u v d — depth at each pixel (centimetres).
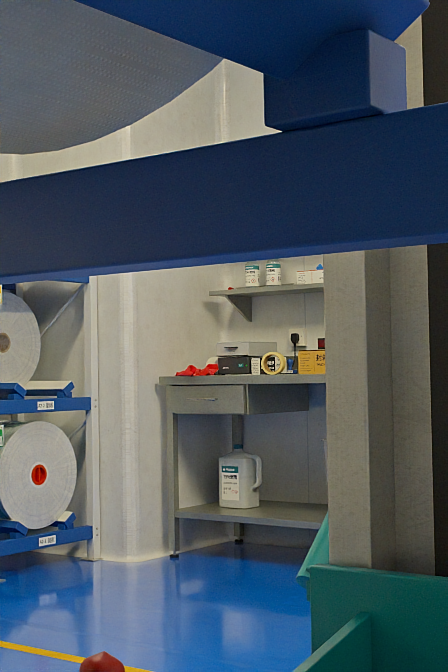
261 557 492.9
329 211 51.5
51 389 486.7
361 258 108.2
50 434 481.2
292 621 365.1
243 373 495.7
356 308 108.4
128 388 491.8
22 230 64.4
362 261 108.2
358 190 50.6
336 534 109.3
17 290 528.9
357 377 108.2
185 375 487.8
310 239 52.1
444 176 48.0
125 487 490.5
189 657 321.0
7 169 533.9
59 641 343.2
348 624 102.6
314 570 108.2
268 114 52.3
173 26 44.2
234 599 402.3
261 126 539.9
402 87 51.7
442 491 104.8
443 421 104.8
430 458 109.2
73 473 492.1
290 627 356.6
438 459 105.1
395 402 111.7
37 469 474.7
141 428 495.5
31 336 505.0
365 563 107.2
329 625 107.1
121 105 56.2
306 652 324.4
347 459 108.7
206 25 45.2
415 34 111.1
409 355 110.8
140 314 497.8
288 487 526.0
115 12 41.8
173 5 43.1
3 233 65.4
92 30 48.6
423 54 106.9
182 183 57.0
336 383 109.7
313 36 49.8
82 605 396.4
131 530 489.4
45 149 62.0
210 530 535.1
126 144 496.0
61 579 447.9
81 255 61.4
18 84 51.2
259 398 479.1
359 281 108.3
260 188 54.0
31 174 531.7
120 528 491.6
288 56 50.2
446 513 104.5
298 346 524.0
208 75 547.5
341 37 49.9
